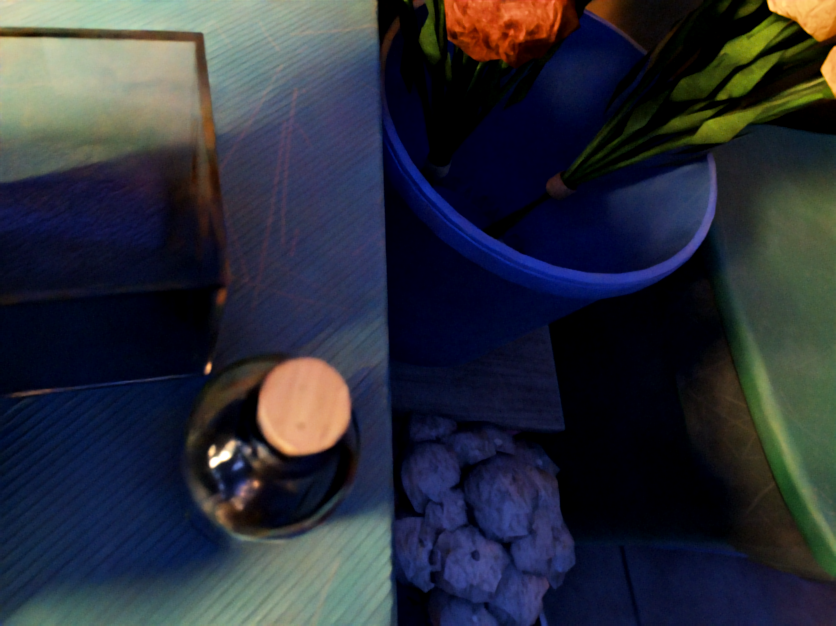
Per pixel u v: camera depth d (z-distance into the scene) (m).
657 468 0.540
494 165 0.604
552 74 0.511
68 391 0.189
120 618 0.165
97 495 0.178
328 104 0.270
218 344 0.208
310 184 0.248
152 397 0.195
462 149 0.605
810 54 0.312
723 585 0.994
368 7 0.307
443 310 0.434
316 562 0.182
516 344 0.598
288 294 0.222
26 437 0.181
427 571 0.389
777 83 0.607
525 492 0.409
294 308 0.220
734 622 0.972
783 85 0.609
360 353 0.217
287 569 0.180
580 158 0.446
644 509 0.551
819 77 0.355
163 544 0.176
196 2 0.282
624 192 0.490
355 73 0.283
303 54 0.282
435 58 0.337
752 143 0.570
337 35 0.292
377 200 0.251
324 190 0.248
